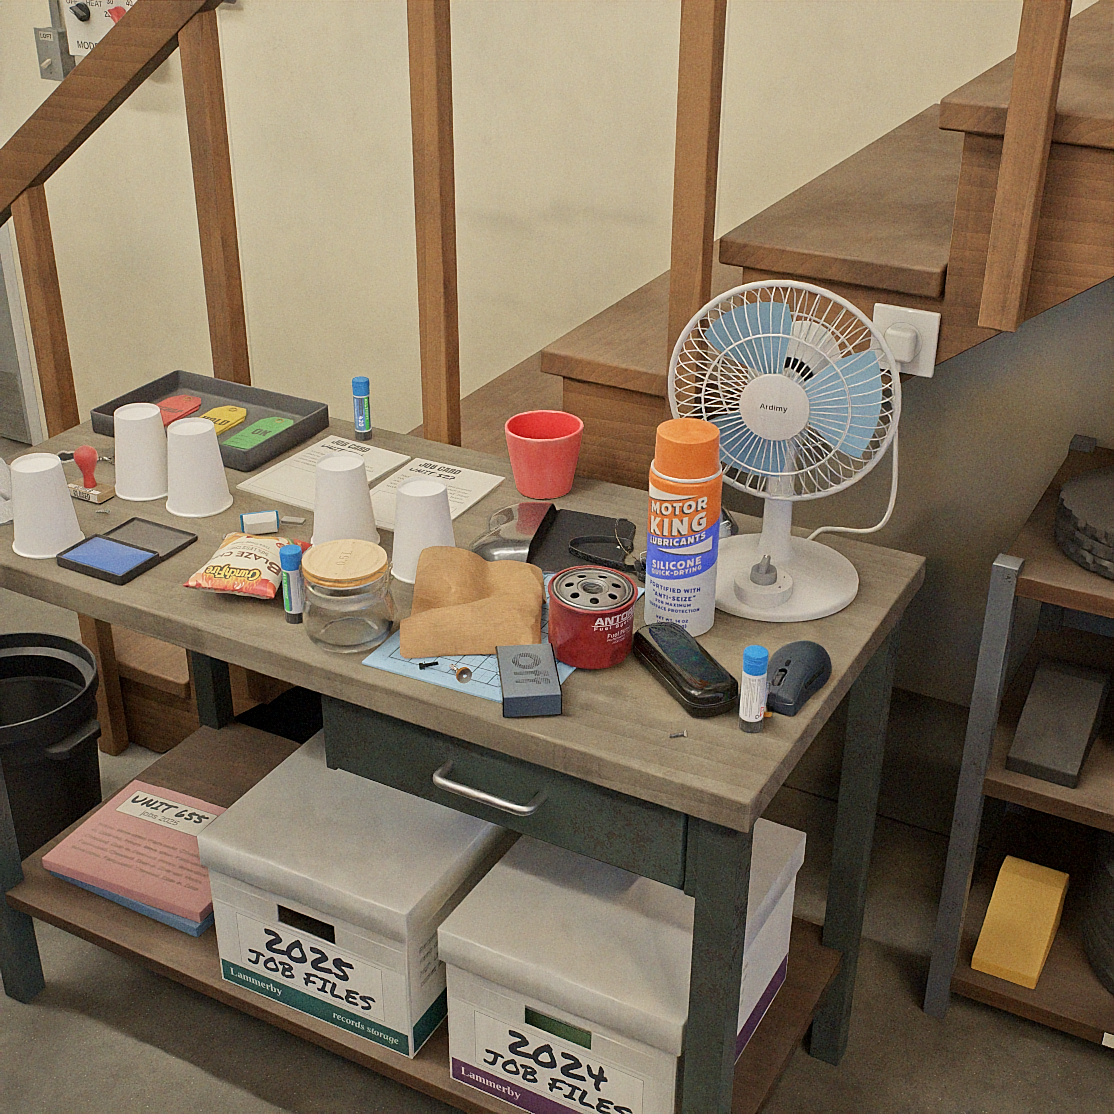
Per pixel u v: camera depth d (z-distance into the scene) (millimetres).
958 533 3064
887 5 2712
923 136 2501
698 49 1860
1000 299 1806
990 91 1817
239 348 2454
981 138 1794
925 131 2533
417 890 1969
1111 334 2758
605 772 1594
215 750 2683
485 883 1982
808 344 1684
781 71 2853
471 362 3477
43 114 2424
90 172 3805
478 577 1874
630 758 1584
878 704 2036
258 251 3647
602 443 2232
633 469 2224
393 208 3407
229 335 2428
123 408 2113
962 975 2393
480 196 3284
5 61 3790
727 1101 1795
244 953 2137
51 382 2679
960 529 3059
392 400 3635
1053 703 2242
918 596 3166
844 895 2198
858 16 2744
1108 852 2355
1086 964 2415
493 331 3412
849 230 2020
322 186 3477
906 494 3085
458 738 1682
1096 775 2217
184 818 2449
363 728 1790
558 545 1987
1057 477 2334
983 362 2894
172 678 2928
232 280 2400
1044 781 2204
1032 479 2942
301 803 2129
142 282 3873
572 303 3282
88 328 4037
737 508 3292
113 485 2155
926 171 2298
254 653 1786
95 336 4037
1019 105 1707
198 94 2260
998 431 2936
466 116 3220
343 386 3692
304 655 1758
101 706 2997
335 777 2182
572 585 1756
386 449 2268
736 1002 1727
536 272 3294
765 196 2970
